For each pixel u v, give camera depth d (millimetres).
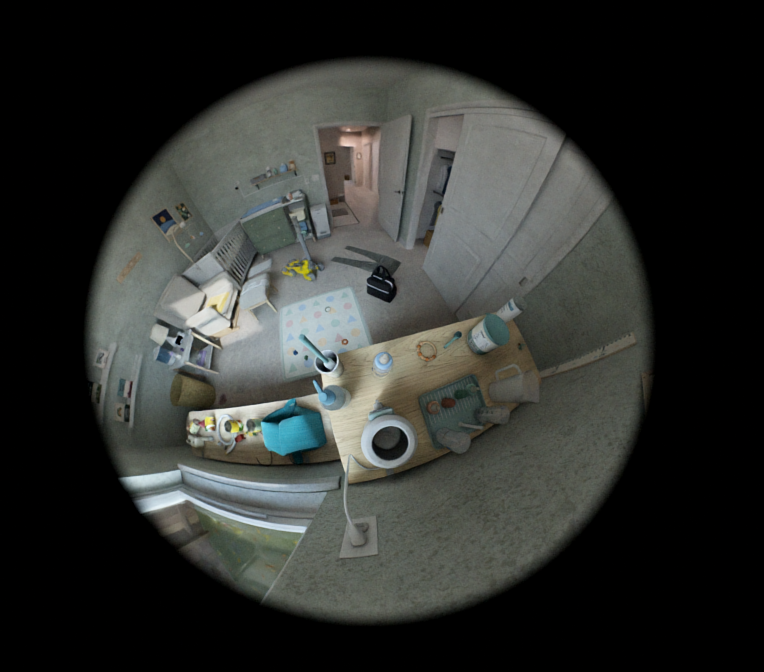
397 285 1838
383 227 2528
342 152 4437
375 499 256
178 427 679
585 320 289
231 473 381
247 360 1426
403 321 1612
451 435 391
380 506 223
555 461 95
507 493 115
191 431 488
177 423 687
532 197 318
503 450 245
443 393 451
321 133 1462
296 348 1481
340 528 159
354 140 2675
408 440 288
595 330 233
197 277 1171
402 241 2224
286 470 503
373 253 2132
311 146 998
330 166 2474
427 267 1858
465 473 243
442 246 1402
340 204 3436
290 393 1294
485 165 438
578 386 202
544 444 156
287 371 1377
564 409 190
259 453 563
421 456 373
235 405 1200
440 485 240
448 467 305
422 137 649
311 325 1593
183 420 784
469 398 438
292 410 618
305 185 1603
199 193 745
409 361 506
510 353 508
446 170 1061
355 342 1504
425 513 165
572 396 198
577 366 280
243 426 616
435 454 373
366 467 364
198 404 953
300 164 1228
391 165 1281
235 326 1597
